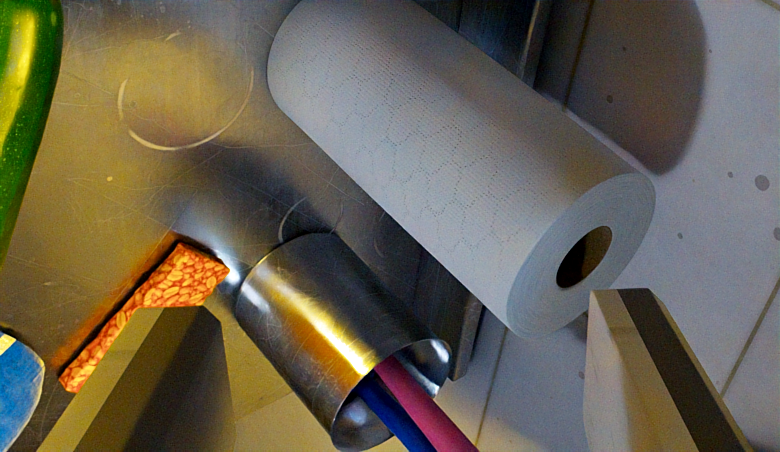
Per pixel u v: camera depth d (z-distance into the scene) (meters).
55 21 0.413
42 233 0.511
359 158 0.510
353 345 0.602
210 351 0.098
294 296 0.629
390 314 0.626
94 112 0.489
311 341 0.611
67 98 0.473
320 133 0.535
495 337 0.811
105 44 0.471
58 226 0.515
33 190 0.491
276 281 0.638
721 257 0.589
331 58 0.520
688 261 0.611
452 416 0.914
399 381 0.610
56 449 0.075
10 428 0.531
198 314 0.100
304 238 0.663
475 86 0.490
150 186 0.545
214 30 0.513
